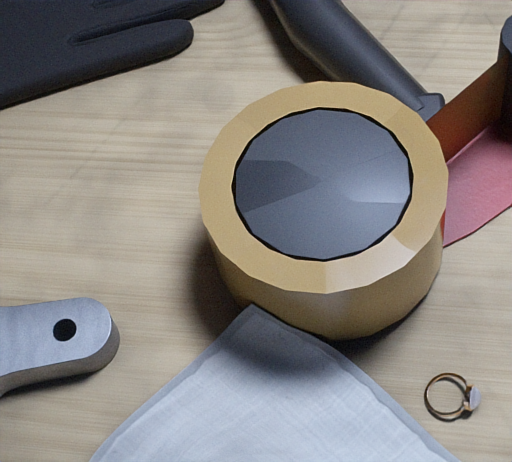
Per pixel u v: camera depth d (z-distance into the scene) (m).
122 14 0.550
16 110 0.543
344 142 0.444
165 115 0.530
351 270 0.414
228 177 0.443
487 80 0.461
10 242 0.503
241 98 0.529
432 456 0.425
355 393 0.441
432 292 0.463
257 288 0.426
